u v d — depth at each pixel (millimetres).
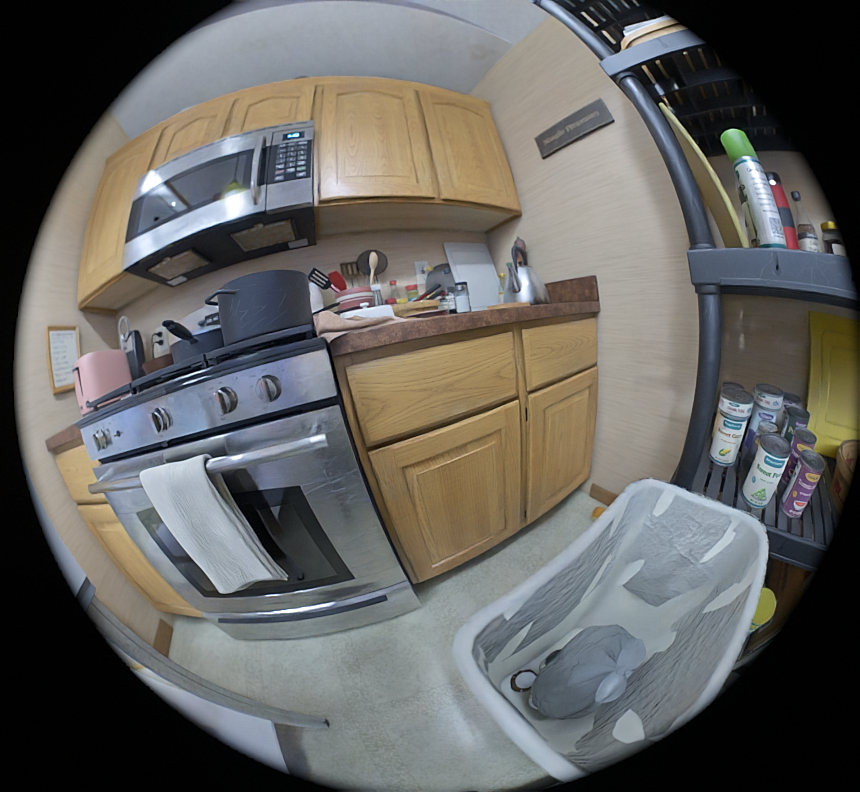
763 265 80
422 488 544
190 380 265
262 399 320
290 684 195
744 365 298
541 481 751
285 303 387
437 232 1099
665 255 466
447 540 608
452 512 596
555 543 753
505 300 852
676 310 490
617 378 760
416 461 528
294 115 439
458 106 698
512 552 770
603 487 874
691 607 115
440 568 618
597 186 573
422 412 516
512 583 628
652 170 364
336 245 911
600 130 427
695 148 96
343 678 278
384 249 1006
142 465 202
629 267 601
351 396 467
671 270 465
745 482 151
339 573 421
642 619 212
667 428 581
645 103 104
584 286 778
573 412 767
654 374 612
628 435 742
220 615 258
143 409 215
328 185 580
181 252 416
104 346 327
